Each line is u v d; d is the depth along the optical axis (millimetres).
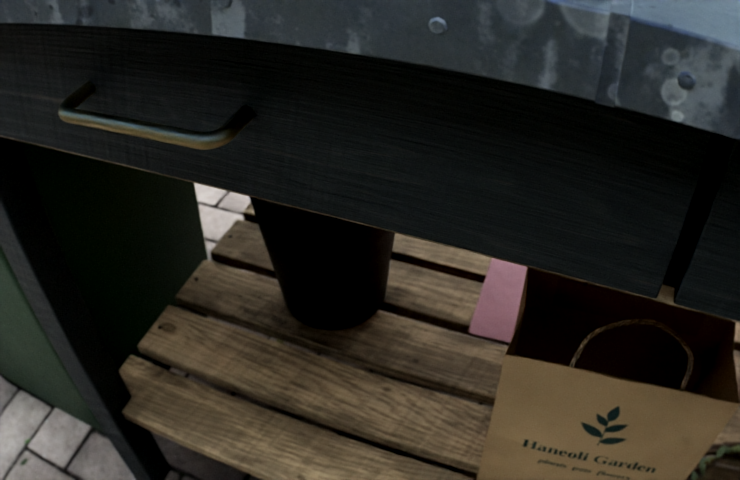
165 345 971
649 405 589
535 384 622
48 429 1099
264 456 835
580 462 687
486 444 721
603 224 334
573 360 585
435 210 373
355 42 271
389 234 903
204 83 374
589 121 298
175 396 903
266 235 882
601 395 601
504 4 235
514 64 251
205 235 1484
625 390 586
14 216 612
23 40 407
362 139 359
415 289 1049
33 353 961
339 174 382
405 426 868
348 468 823
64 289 716
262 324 1001
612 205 324
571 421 642
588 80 242
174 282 1190
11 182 596
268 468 822
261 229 891
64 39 392
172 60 371
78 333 758
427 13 250
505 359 610
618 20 220
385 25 261
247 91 366
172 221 1129
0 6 334
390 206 384
